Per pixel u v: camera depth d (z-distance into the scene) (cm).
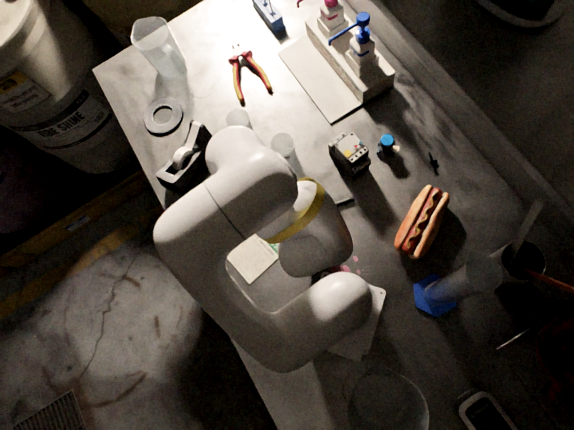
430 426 68.3
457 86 30.9
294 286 78.6
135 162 182.2
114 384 169.6
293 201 42.5
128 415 165.1
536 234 74.1
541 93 29.4
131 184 182.3
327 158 84.9
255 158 40.5
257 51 95.4
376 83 82.5
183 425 160.6
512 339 69.5
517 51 30.6
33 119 134.2
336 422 70.8
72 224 183.8
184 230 39.4
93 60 140.5
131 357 171.6
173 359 168.5
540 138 28.5
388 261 77.1
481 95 30.1
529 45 30.6
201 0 126.0
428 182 80.1
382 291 75.1
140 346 172.3
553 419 65.3
